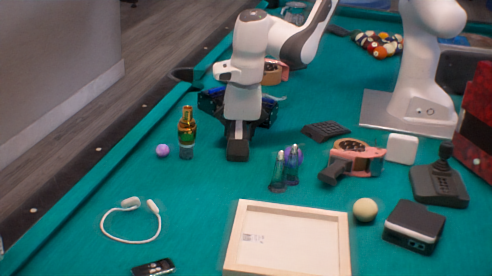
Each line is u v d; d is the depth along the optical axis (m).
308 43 1.451
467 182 1.571
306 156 1.638
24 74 2.919
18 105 2.916
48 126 3.195
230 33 2.461
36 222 1.226
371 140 1.753
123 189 1.428
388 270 1.225
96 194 1.401
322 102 1.982
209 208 1.380
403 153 1.617
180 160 1.571
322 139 1.712
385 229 1.303
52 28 3.089
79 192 1.332
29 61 2.940
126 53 4.423
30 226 1.211
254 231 1.307
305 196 1.455
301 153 1.574
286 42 1.454
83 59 3.467
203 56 2.190
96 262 1.185
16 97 2.888
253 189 1.467
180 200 1.402
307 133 1.725
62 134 3.219
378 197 1.474
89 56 3.532
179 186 1.456
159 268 1.160
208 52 2.233
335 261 1.234
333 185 1.459
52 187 1.344
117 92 3.771
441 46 2.214
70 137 3.195
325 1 1.465
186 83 1.945
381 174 1.577
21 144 2.978
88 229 1.279
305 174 1.550
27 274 1.143
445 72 2.091
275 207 1.369
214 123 1.784
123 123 1.655
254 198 1.431
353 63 2.350
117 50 3.890
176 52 4.520
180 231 1.294
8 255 1.128
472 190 1.536
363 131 1.804
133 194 1.411
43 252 1.203
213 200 1.411
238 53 1.474
